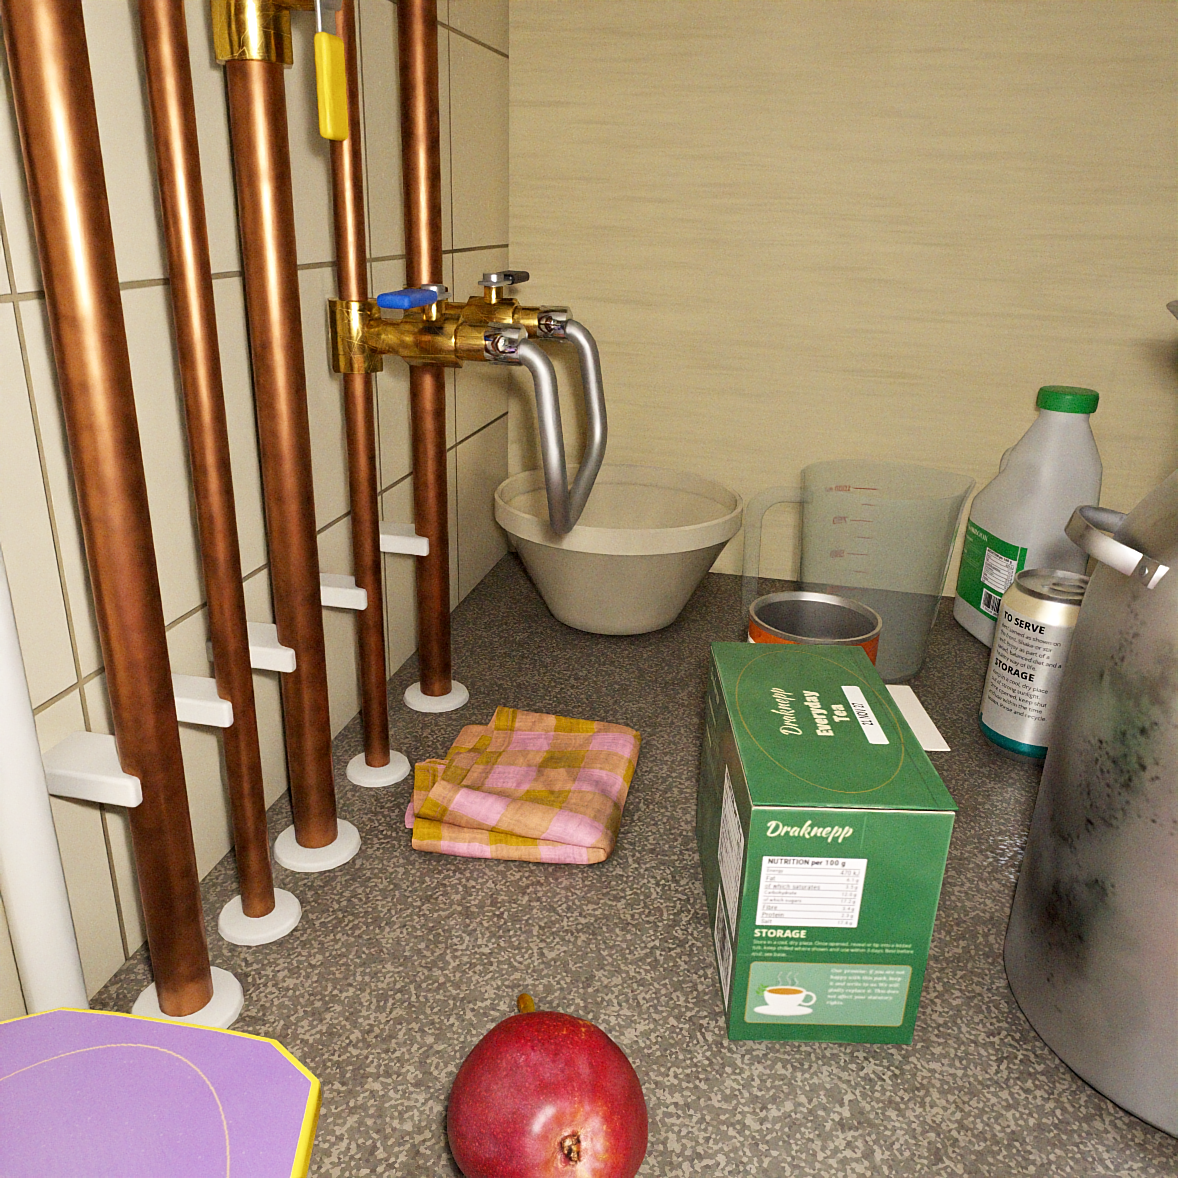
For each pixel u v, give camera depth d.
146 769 0.373
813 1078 0.405
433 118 0.563
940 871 0.391
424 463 0.631
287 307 0.429
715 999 0.444
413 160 0.567
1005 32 0.766
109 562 0.343
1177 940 0.356
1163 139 0.768
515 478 0.859
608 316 0.902
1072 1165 0.372
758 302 0.871
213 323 0.381
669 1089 0.398
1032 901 0.425
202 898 0.495
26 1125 0.254
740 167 0.837
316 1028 0.421
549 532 0.743
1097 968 0.385
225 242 0.469
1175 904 0.354
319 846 0.526
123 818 0.440
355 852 0.532
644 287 0.887
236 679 0.429
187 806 0.394
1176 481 0.372
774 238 0.850
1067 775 0.397
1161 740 0.348
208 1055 0.276
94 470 0.332
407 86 0.555
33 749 0.349
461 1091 0.333
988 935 0.489
